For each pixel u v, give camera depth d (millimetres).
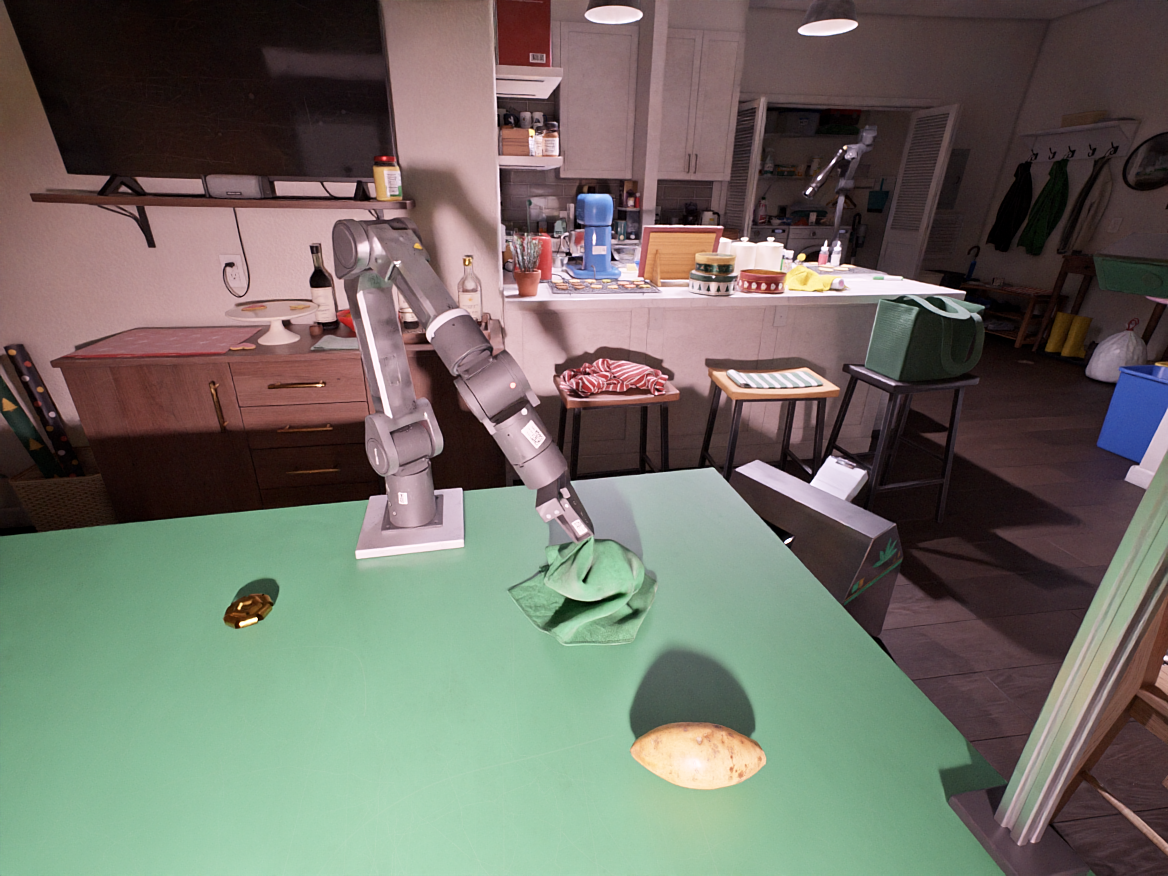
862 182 6025
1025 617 1783
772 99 4728
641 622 642
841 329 2568
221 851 428
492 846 430
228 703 545
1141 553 342
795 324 2518
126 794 468
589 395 1831
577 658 602
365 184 1843
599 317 2347
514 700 551
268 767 486
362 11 1629
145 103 1628
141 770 485
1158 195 4188
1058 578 1968
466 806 457
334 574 725
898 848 437
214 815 451
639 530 831
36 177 1768
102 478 1747
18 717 535
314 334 1900
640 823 447
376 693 556
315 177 1770
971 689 1521
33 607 668
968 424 3259
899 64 4811
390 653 604
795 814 456
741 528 839
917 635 1698
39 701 550
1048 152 4903
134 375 1646
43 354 1962
